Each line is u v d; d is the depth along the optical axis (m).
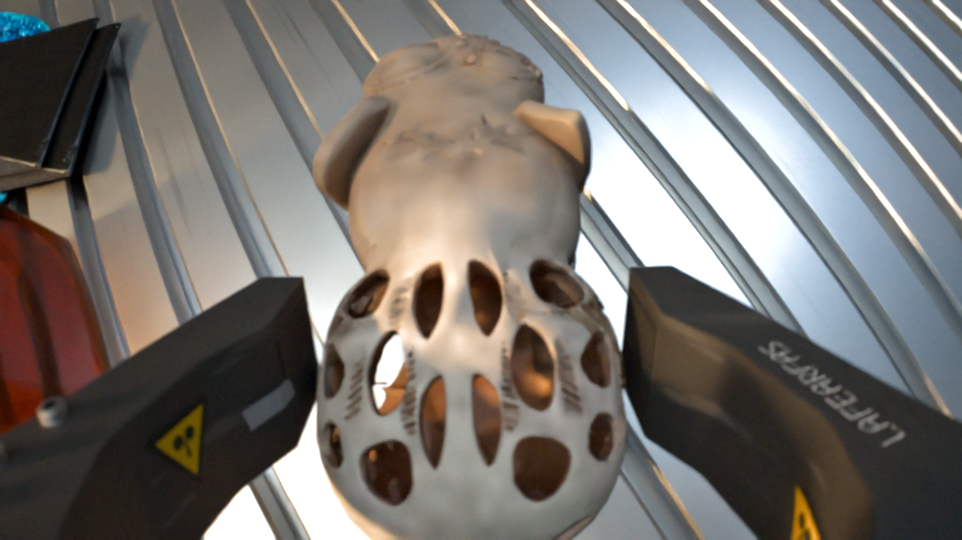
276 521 0.154
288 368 0.088
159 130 0.196
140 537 0.057
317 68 0.200
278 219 0.181
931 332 0.159
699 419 0.081
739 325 0.078
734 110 0.188
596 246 0.186
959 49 0.198
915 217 0.172
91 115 0.202
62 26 0.205
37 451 0.050
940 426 0.052
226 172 0.201
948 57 0.197
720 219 0.175
